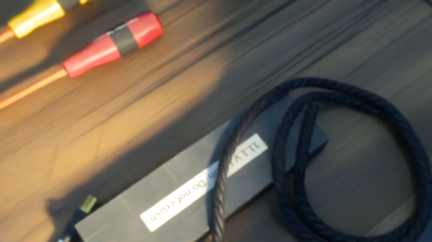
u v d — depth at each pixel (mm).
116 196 407
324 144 429
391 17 510
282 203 408
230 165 417
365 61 490
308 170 448
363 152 454
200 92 477
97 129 463
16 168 449
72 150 455
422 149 437
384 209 434
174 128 463
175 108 471
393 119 450
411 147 440
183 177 413
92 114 469
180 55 493
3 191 441
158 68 487
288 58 492
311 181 444
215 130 429
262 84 481
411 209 434
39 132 462
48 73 485
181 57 492
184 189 409
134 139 459
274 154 411
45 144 457
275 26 506
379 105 454
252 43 498
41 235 426
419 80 482
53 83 481
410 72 485
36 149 456
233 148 413
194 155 420
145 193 408
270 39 500
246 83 481
